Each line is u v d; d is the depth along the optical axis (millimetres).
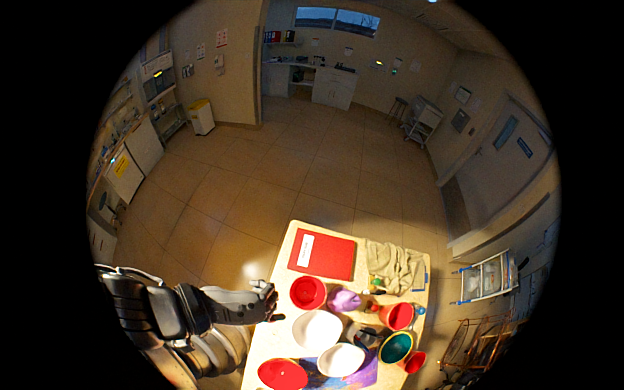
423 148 2623
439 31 782
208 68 1116
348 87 2373
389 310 371
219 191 1419
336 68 2201
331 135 2232
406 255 551
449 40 876
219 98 1586
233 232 1236
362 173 1899
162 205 1139
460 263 1381
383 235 1487
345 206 1595
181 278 851
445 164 1949
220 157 1667
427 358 696
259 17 605
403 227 1579
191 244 1058
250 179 1569
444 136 2010
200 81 1280
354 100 3009
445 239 1590
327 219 1482
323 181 1719
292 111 2499
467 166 1502
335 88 2449
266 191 1527
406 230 1565
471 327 827
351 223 1502
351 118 2693
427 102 1955
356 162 1990
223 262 1072
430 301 1128
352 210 1584
